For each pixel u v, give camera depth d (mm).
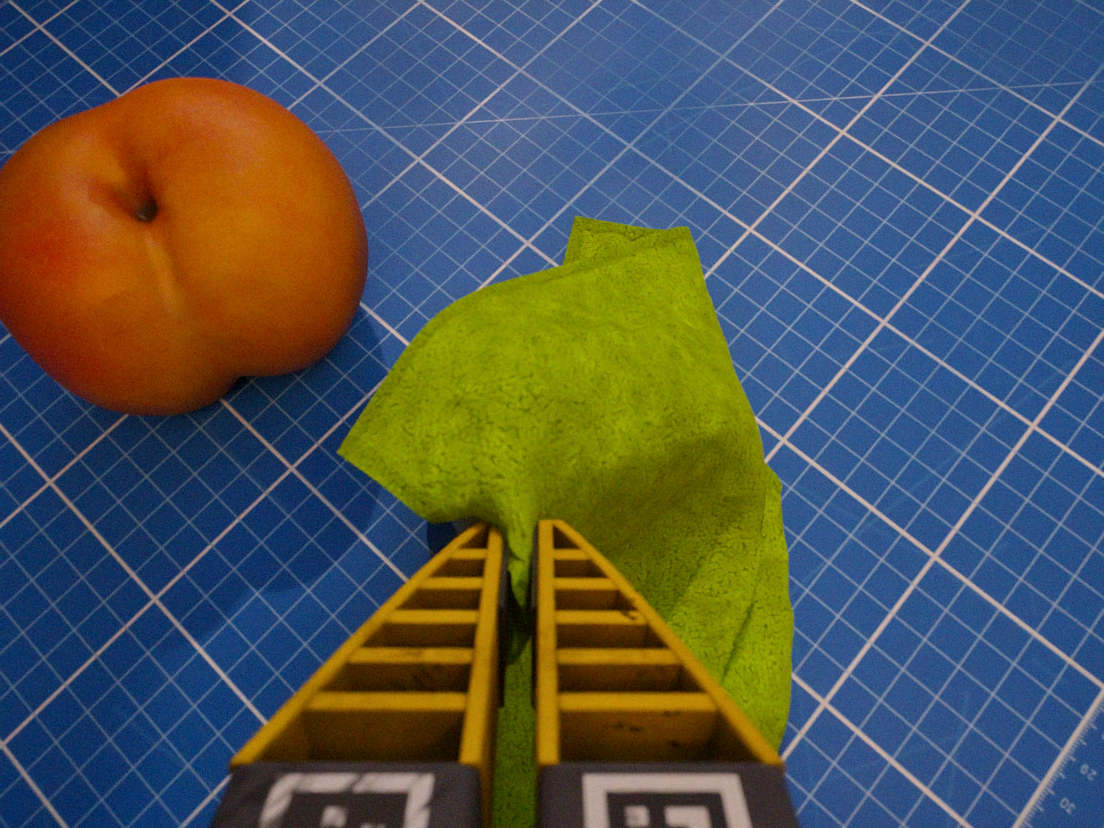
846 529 222
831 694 207
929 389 236
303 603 221
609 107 277
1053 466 226
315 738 108
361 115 280
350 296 210
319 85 285
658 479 186
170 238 185
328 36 293
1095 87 272
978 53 279
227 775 206
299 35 294
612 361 179
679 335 208
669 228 259
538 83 282
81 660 217
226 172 185
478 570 145
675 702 108
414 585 134
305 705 107
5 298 181
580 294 201
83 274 177
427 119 278
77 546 229
